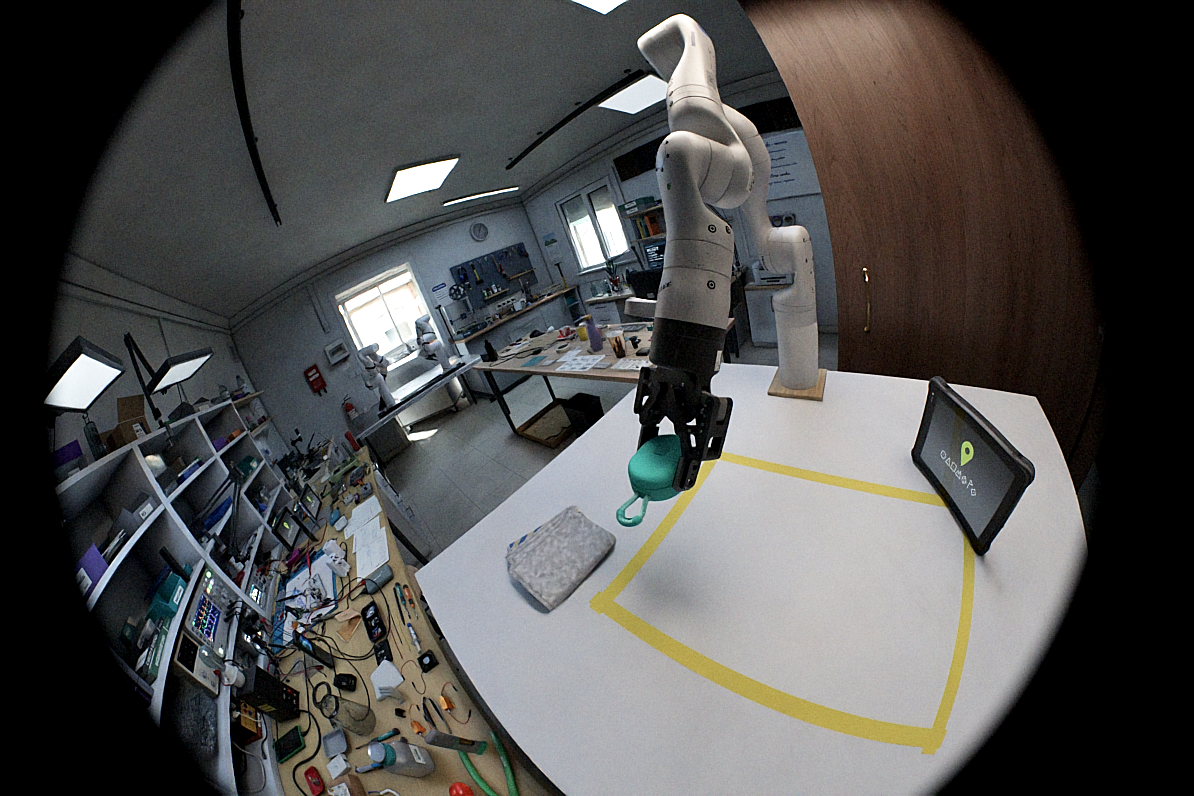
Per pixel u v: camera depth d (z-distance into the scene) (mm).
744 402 606
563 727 200
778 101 1459
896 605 155
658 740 163
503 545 492
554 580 374
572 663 275
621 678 243
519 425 2997
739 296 2926
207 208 551
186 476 466
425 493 2436
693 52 211
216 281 1126
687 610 293
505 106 1494
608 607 334
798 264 422
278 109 458
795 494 365
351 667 398
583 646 293
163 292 588
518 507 573
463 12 520
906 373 521
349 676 357
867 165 362
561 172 3492
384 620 533
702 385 270
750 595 275
